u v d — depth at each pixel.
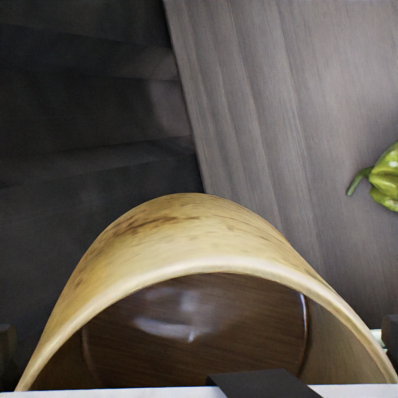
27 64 0.313
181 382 0.227
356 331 0.114
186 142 0.443
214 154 0.411
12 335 0.139
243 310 0.226
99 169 0.323
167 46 0.416
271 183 0.399
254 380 0.089
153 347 0.226
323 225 0.390
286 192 0.397
